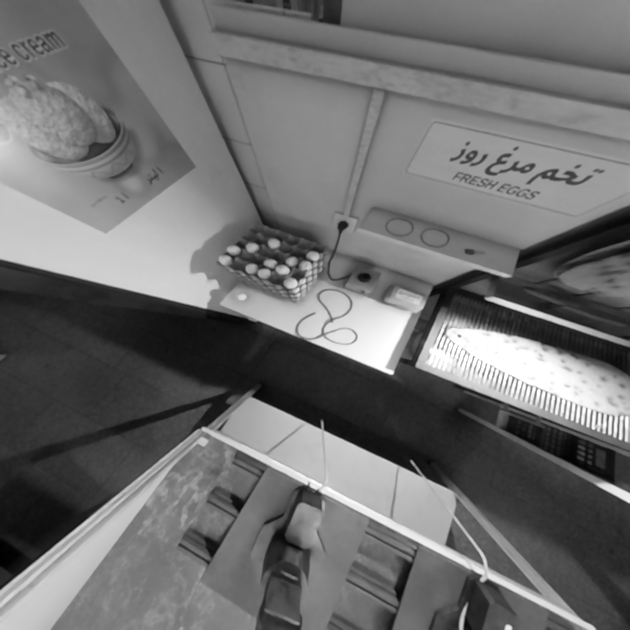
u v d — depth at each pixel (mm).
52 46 214
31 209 265
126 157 318
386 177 402
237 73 324
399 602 492
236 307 727
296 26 248
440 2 212
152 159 349
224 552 517
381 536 536
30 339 1430
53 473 1138
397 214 485
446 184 368
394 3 223
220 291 792
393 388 1327
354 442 1208
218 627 491
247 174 598
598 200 302
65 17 211
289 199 597
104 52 245
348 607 505
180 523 563
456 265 595
